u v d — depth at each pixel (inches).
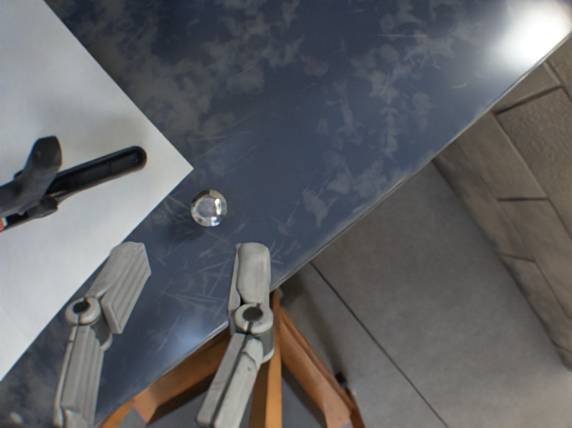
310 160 7.79
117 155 7.29
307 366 33.45
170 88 7.65
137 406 33.03
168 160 7.68
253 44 7.68
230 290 4.86
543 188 26.02
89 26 7.54
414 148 7.86
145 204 7.69
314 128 7.78
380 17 7.76
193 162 7.71
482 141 29.64
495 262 42.67
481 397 43.16
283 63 7.72
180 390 33.13
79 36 7.54
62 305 7.68
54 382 7.73
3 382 7.68
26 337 7.67
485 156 30.79
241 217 7.78
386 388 42.65
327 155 7.80
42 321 7.67
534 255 33.95
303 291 41.98
